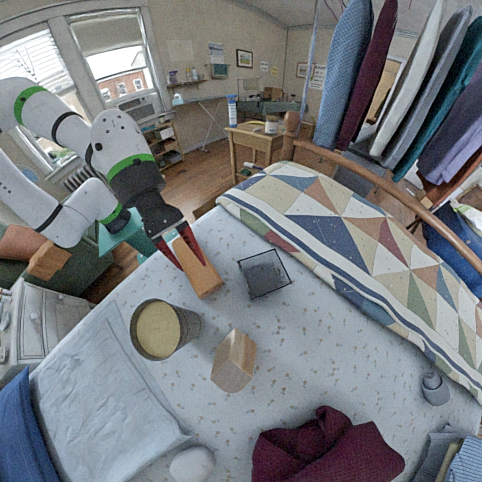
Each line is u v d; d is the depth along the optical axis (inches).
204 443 3.65
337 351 7.55
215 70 50.71
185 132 71.53
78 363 5.36
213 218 15.83
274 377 7.01
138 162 6.70
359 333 8.06
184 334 5.45
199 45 36.38
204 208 35.39
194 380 6.82
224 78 60.15
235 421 4.96
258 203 15.96
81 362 5.54
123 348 7.44
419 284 8.74
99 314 8.81
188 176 63.51
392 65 46.68
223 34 36.54
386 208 49.65
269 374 7.18
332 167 69.17
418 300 7.81
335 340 8.10
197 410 5.33
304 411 5.13
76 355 5.67
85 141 6.74
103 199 15.06
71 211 10.57
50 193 30.43
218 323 9.64
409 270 9.90
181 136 71.50
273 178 19.00
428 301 7.42
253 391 6.45
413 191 62.22
